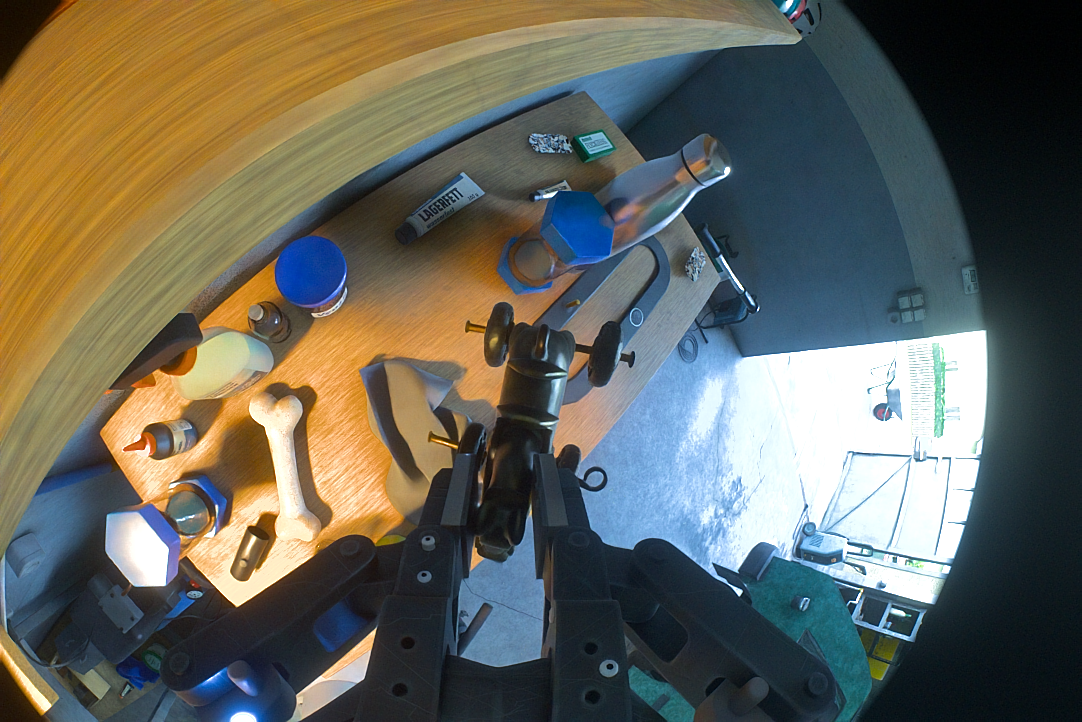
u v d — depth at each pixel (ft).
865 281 2.767
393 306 1.475
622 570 0.224
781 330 4.739
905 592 2.795
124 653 1.537
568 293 1.663
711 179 0.792
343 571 0.228
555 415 0.527
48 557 1.328
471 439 0.715
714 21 0.193
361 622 0.243
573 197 1.116
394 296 1.478
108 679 2.317
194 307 1.219
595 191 1.776
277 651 0.172
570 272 1.632
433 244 1.531
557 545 0.241
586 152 1.701
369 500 1.406
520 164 1.668
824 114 2.026
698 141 0.748
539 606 4.553
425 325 1.503
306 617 0.192
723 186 4.182
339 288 1.128
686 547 5.332
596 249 1.123
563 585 0.205
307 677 0.192
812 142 2.445
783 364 6.480
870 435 9.467
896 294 2.314
